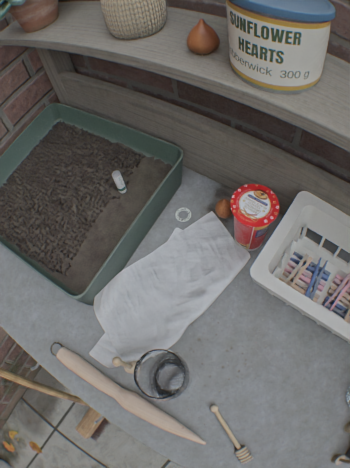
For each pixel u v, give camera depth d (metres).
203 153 0.582
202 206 0.613
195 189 0.630
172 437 0.450
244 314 0.524
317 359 0.479
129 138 0.623
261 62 0.264
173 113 0.534
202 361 0.498
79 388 0.493
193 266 0.563
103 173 0.615
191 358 0.502
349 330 0.399
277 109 0.291
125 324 0.532
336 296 0.503
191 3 0.377
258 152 0.493
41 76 0.691
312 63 0.257
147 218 0.556
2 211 0.610
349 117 0.274
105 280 0.521
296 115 0.283
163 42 0.344
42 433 1.202
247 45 0.257
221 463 0.423
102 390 0.470
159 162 0.616
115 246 0.501
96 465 1.132
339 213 0.472
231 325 0.518
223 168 0.584
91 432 1.110
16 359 1.139
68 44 0.373
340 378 0.459
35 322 0.547
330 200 0.478
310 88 0.293
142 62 0.338
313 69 0.265
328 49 0.324
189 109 0.589
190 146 0.587
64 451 1.162
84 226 0.576
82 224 0.578
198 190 0.629
